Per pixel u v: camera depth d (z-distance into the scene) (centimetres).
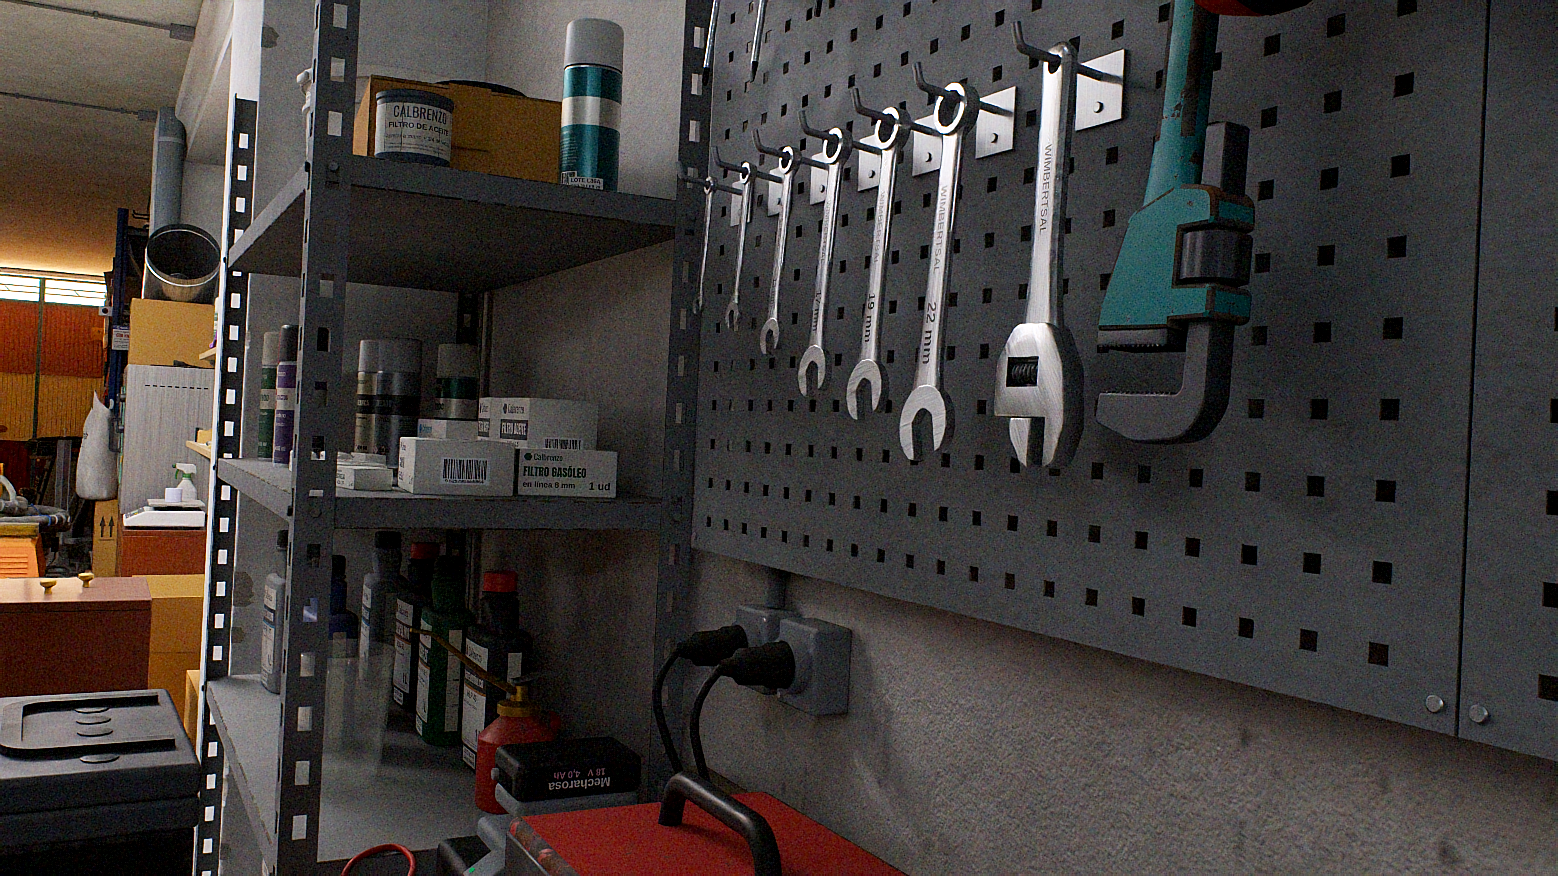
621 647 152.5
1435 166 56.6
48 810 75.7
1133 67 73.7
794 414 107.7
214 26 484.8
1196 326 61.7
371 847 120.3
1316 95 62.4
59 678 253.4
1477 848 58.2
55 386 1535.4
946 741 94.3
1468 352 54.8
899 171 95.0
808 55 116.1
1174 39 64.8
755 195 116.1
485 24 221.3
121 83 610.8
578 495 133.4
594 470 133.9
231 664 203.4
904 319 93.5
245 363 203.9
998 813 88.6
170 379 561.2
